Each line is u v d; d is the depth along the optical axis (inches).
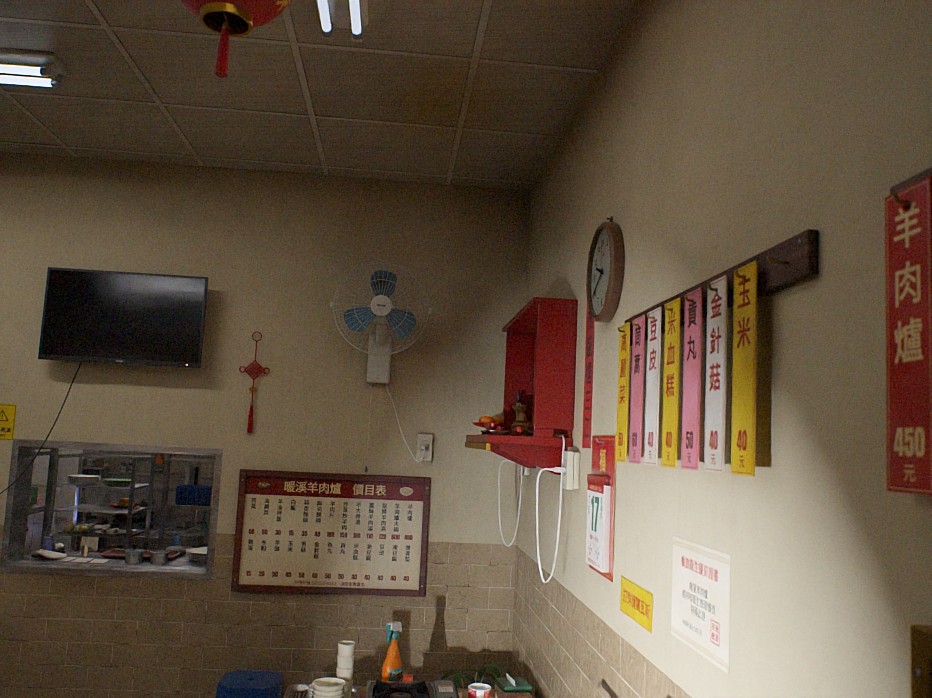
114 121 131.94
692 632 62.59
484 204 157.16
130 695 141.11
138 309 144.67
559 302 109.94
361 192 155.00
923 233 35.39
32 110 128.69
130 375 147.04
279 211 153.03
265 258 151.80
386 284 143.76
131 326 144.22
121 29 100.79
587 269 99.06
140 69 112.13
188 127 133.19
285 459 148.17
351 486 148.34
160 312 144.99
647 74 83.60
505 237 156.86
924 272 35.17
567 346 109.38
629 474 81.84
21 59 108.08
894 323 37.10
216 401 148.07
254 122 129.70
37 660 140.21
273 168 152.12
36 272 147.36
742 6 60.04
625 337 81.30
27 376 145.22
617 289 88.50
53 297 143.41
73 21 99.33
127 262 149.19
